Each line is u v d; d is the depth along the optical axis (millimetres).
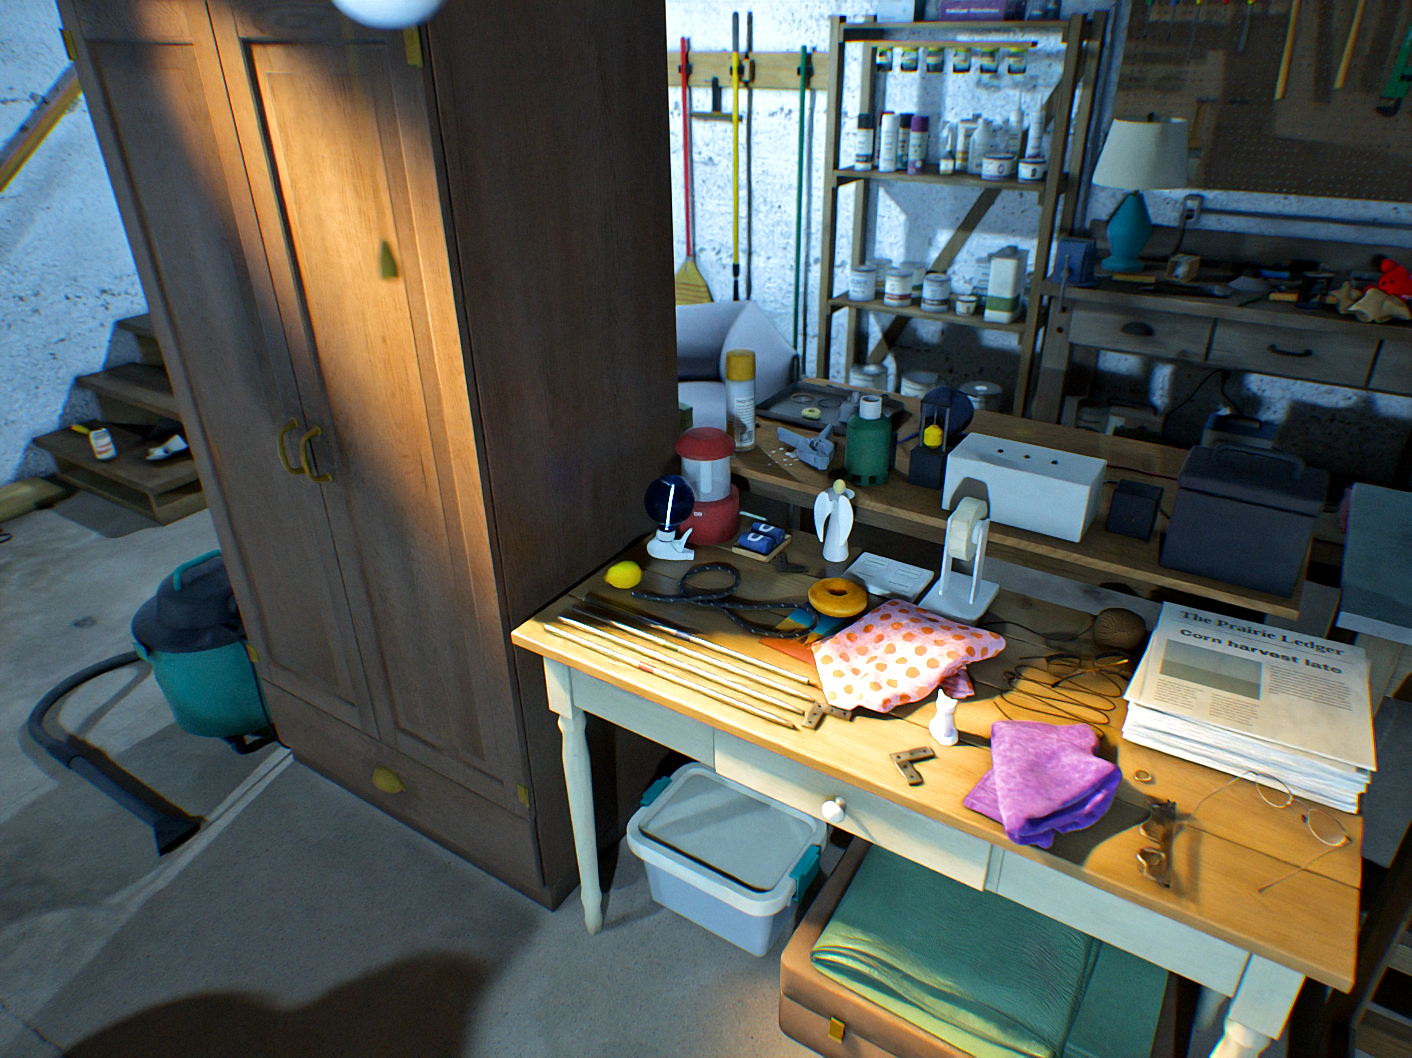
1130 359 3719
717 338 3571
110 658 2824
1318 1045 1625
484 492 1539
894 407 2283
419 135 1289
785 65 3971
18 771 2450
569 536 1756
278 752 2499
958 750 1342
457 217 1347
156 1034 1808
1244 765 1270
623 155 1616
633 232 1691
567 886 2064
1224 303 2901
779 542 1854
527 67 1387
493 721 1822
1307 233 3239
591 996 1866
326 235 1486
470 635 1735
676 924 2010
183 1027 1820
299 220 1508
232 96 1471
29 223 3748
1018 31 3466
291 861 2175
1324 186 3131
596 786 2062
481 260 1405
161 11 1481
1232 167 3249
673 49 4245
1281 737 1244
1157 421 3508
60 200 3818
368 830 2255
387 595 1832
